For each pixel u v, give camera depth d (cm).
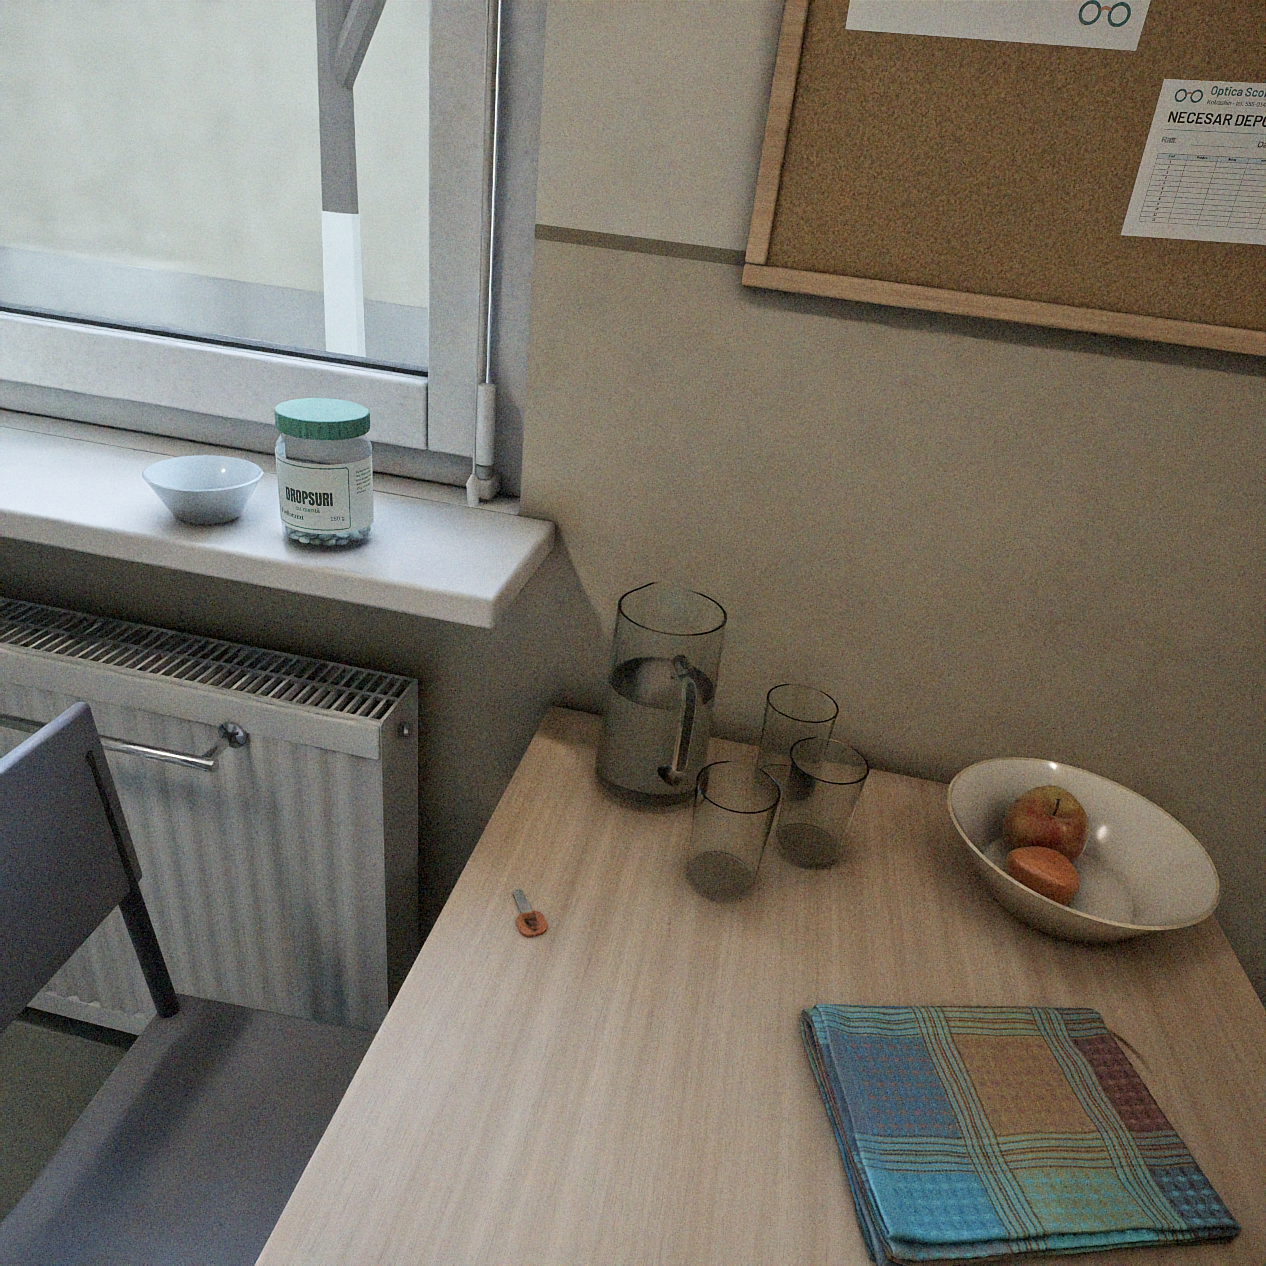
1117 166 68.3
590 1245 50.3
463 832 112.3
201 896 107.8
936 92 68.4
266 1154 80.8
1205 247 69.5
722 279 78.2
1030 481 80.8
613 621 95.1
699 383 82.5
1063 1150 57.1
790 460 84.0
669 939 71.0
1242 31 63.4
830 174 72.1
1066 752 91.8
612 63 72.7
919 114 69.2
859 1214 52.8
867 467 83.0
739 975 68.6
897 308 76.6
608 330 82.0
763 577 89.7
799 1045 63.6
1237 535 79.4
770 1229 52.1
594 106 74.3
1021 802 82.0
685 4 70.0
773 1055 62.6
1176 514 79.6
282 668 100.7
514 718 103.1
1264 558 79.8
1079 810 80.6
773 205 73.4
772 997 67.1
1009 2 65.1
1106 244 70.6
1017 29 65.7
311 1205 50.6
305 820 99.6
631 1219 51.8
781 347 79.8
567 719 97.4
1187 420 76.1
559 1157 54.6
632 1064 60.8
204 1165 79.3
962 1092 60.0
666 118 73.6
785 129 70.9
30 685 97.7
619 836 81.3
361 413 76.4
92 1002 122.0
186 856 105.2
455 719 104.8
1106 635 85.6
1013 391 77.7
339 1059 89.8
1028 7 65.1
